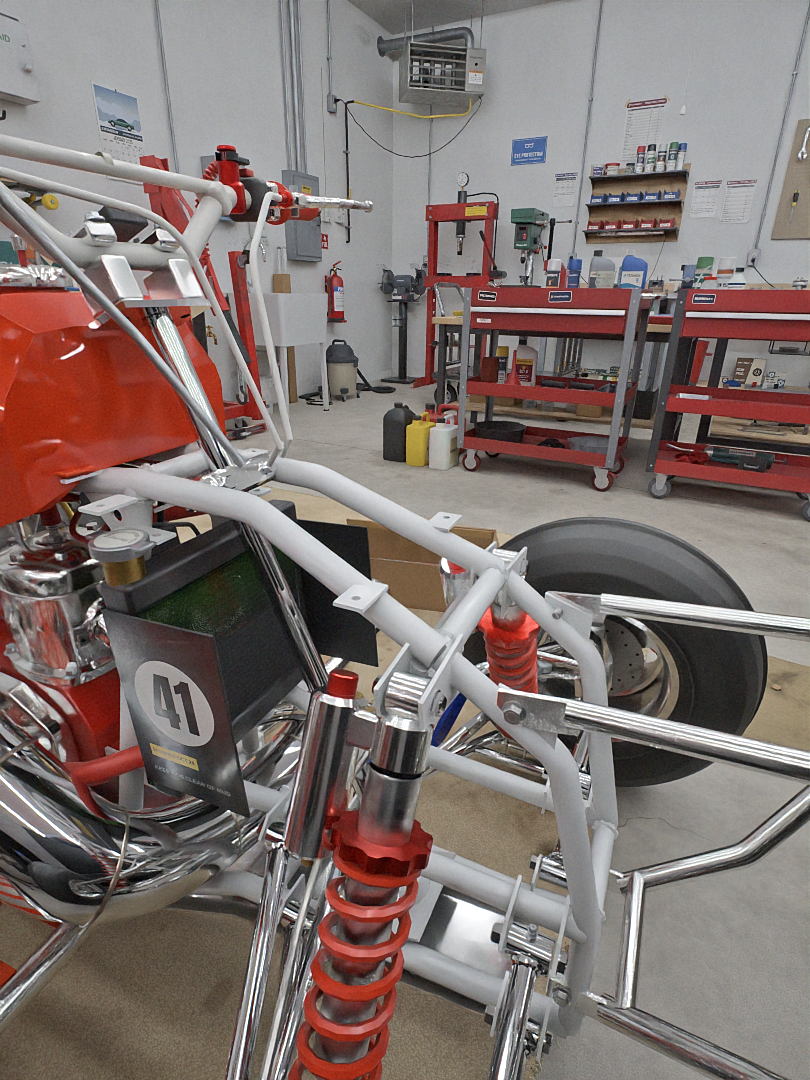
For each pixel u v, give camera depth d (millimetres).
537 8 4771
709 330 2350
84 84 3074
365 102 5182
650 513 2518
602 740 541
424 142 5537
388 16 4990
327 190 4960
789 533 2323
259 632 652
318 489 558
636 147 4775
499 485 2861
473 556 537
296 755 752
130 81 3286
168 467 549
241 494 479
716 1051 426
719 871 568
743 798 1090
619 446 3041
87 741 704
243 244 4252
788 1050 726
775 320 2237
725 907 895
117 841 546
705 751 342
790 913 887
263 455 563
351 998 362
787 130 4312
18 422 467
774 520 2457
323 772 393
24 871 501
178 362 515
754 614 468
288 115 4343
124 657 507
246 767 720
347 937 378
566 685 1128
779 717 1291
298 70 4398
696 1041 438
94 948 822
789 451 2871
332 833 385
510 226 5433
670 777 986
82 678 698
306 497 2640
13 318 472
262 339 4046
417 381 5791
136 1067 697
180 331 600
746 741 337
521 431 2992
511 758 843
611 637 1018
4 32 2619
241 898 694
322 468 558
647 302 2652
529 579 956
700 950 836
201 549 552
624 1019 476
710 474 2531
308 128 4613
